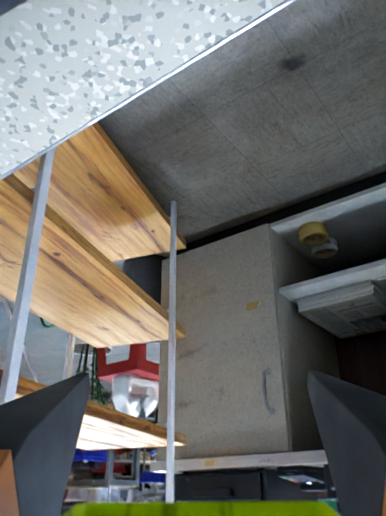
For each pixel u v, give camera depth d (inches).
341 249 76.62
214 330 68.80
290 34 46.03
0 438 3.73
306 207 70.37
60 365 154.04
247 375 62.83
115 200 62.70
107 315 59.92
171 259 66.19
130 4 11.20
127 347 136.75
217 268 72.80
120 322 62.22
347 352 77.56
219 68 49.59
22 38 12.01
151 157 62.22
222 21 11.59
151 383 95.44
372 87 51.88
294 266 73.84
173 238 67.63
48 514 4.25
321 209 66.34
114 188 60.33
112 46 12.22
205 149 60.84
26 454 3.73
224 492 58.84
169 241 72.45
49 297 54.71
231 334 66.77
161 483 156.13
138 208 64.40
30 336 127.64
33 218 37.18
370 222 69.32
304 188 68.37
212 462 60.28
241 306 67.51
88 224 68.02
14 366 32.14
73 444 5.12
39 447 4.03
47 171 39.74
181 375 69.38
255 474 58.37
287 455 54.88
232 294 69.25
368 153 61.61
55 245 43.81
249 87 51.84
